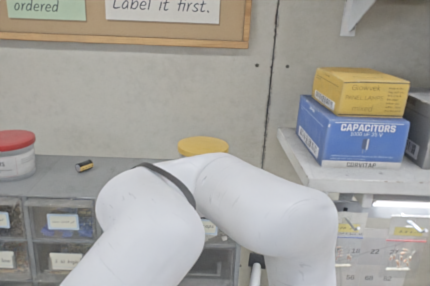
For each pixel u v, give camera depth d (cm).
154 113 68.6
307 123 59.0
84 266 33.4
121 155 71.3
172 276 33.3
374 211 54.2
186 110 68.3
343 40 64.1
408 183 48.8
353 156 51.4
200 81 66.6
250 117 68.7
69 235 59.0
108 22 62.5
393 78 51.8
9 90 67.2
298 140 62.4
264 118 68.8
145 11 61.9
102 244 33.8
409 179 49.4
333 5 62.3
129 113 68.6
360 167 51.9
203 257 68.6
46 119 69.0
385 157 51.4
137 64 65.6
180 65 65.6
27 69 66.0
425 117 52.4
